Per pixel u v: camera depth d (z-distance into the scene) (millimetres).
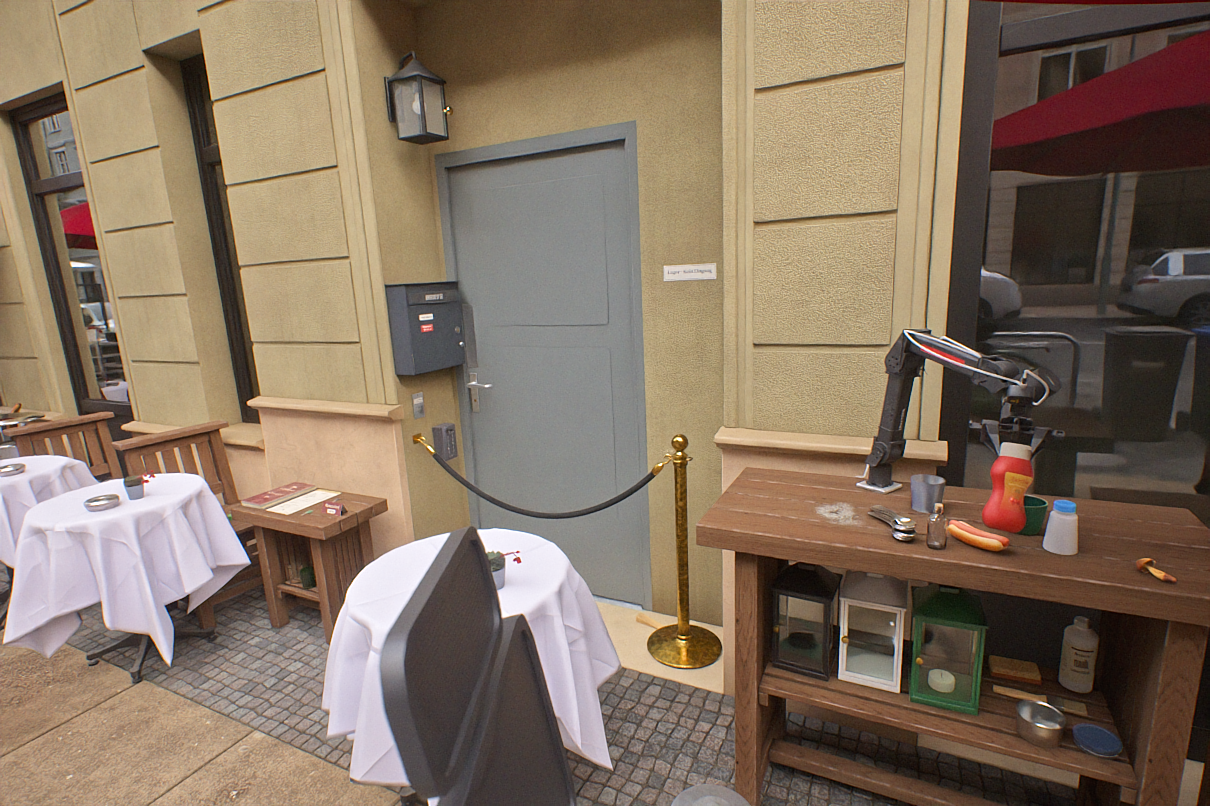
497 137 2789
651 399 2713
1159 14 1620
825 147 1840
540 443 3064
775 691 1682
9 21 3663
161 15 3048
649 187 2519
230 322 3624
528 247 2861
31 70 3665
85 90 3472
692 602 2834
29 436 3597
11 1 3610
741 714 1718
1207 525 2978
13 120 4042
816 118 1835
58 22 3447
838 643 1870
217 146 3350
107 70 3329
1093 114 2883
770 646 1941
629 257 2621
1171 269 2872
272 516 2739
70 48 3438
